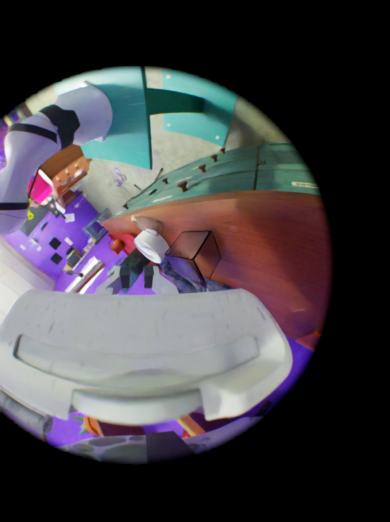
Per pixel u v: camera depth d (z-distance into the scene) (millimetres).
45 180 1060
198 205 168
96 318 59
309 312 71
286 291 116
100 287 90
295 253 75
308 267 61
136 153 227
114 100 104
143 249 402
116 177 1400
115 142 222
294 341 130
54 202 2248
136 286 837
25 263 2440
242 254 168
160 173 934
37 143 106
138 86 65
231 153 304
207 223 184
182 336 51
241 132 247
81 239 3326
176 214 226
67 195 2271
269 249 113
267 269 136
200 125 359
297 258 74
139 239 351
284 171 79
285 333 158
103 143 243
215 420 109
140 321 59
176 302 68
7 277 1510
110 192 1874
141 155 225
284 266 101
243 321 51
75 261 2346
